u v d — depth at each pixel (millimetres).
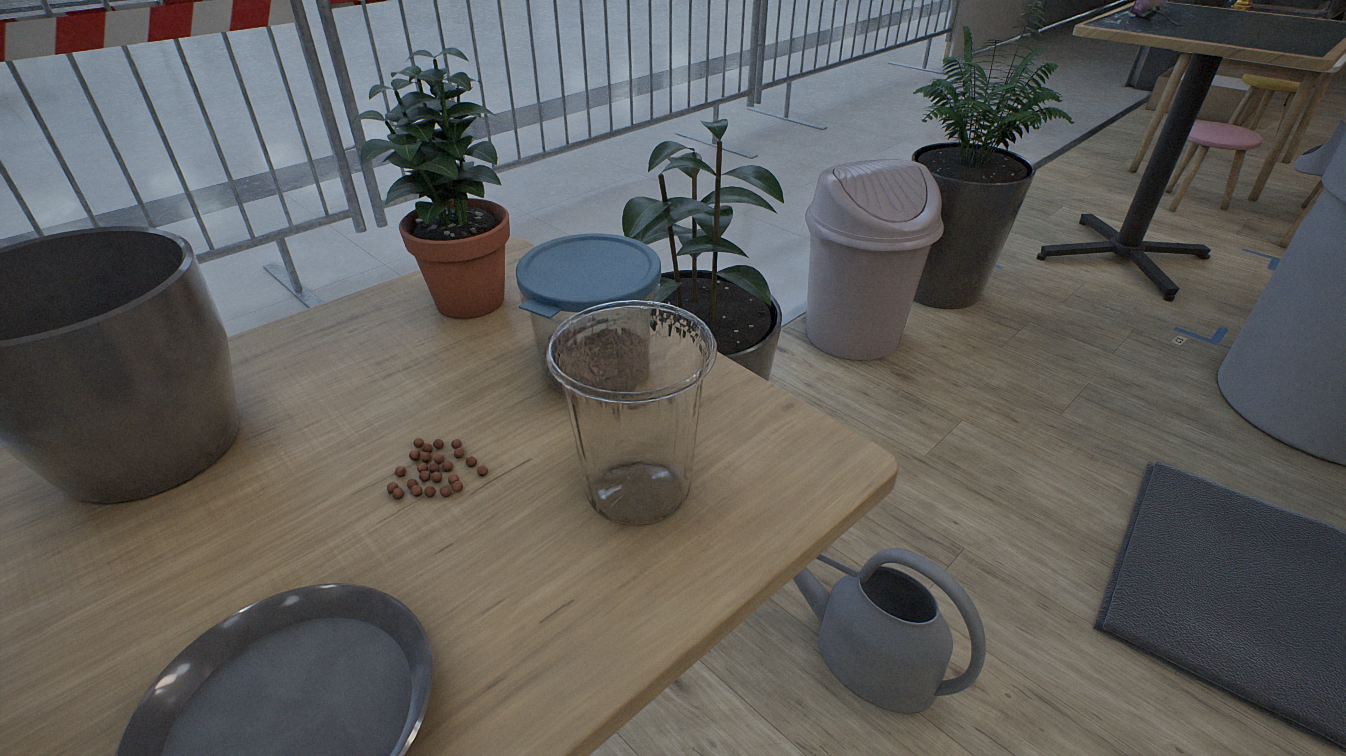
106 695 435
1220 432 1736
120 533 537
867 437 1727
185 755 400
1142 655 1261
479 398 667
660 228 1162
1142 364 1964
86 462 517
